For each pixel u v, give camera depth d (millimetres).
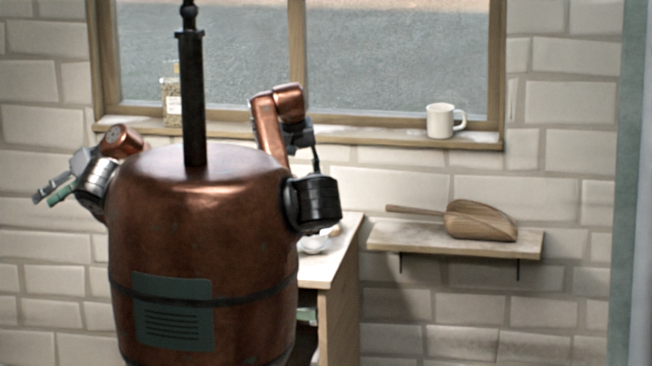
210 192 3078
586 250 4306
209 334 3144
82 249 4635
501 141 4225
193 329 3142
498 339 4459
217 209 3074
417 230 4310
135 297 3166
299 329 4499
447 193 4329
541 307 4392
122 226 3150
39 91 4477
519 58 4144
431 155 4298
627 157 1262
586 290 4346
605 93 4132
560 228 4298
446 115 4229
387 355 4553
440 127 4239
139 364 3236
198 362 3175
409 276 4444
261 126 3721
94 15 4387
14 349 4813
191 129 3155
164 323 3154
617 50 4084
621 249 1291
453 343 4488
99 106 4468
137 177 3143
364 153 4337
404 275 4446
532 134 4213
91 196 3298
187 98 3133
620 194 1274
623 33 1227
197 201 3073
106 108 4516
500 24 4184
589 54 4103
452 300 4443
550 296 4378
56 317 4737
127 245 3148
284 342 3268
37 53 4432
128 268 3161
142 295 3153
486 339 4461
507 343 4454
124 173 3180
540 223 4305
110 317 4698
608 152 4189
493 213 4277
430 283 4438
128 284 3174
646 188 1242
